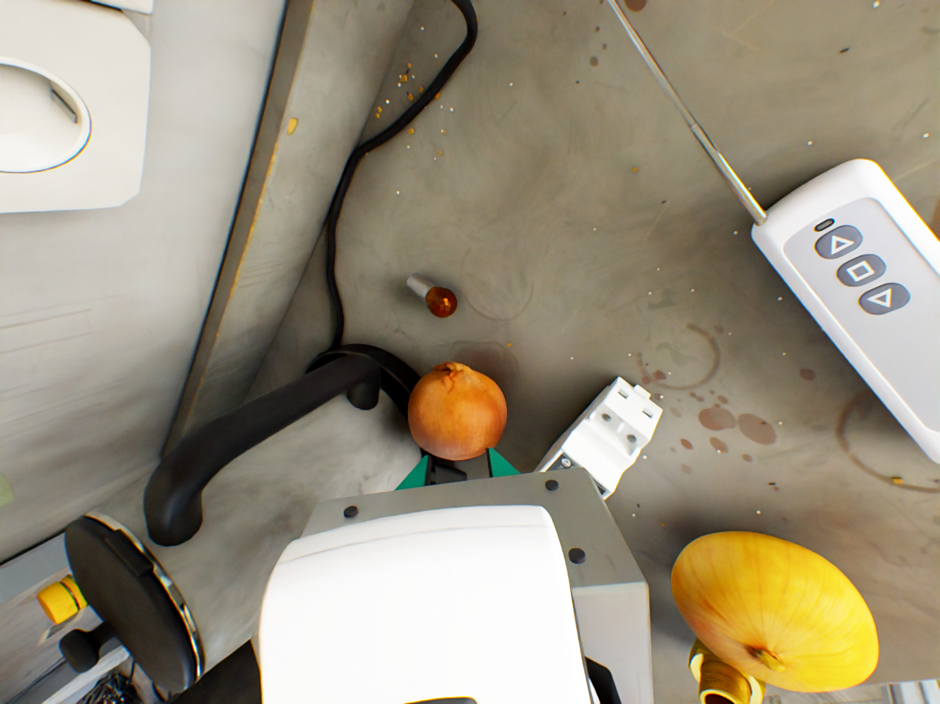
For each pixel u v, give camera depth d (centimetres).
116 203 22.4
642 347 28.7
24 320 29.9
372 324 40.7
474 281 33.4
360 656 9.2
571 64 25.5
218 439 23.7
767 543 26.0
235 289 37.7
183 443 23.4
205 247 34.9
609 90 25.0
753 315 25.2
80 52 17.3
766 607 24.7
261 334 46.6
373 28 28.0
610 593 15.2
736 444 28.1
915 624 27.0
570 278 29.5
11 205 19.6
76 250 28.3
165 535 25.1
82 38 17.0
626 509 33.7
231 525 27.8
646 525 33.3
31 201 20.0
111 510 27.3
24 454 40.4
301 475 31.1
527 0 25.6
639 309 28.0
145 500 23.5
